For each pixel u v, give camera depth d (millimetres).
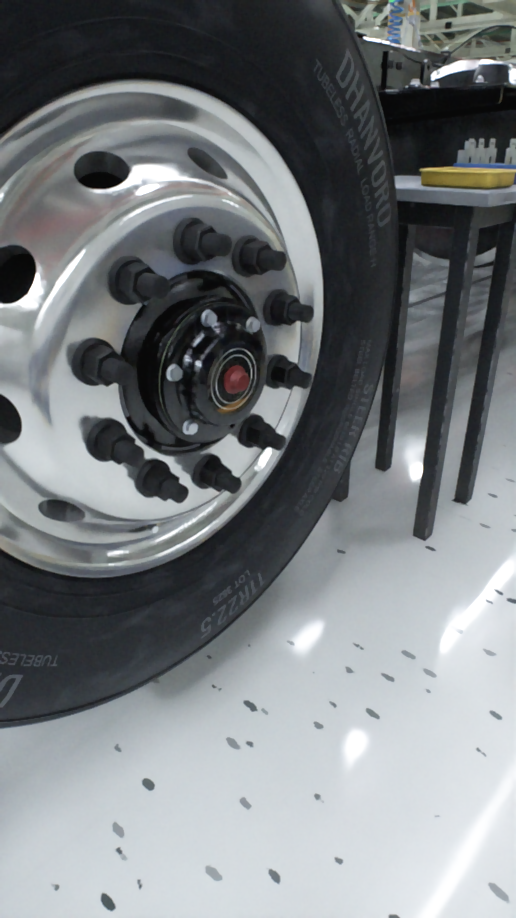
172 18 537
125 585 767
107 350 543
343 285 887
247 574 942
